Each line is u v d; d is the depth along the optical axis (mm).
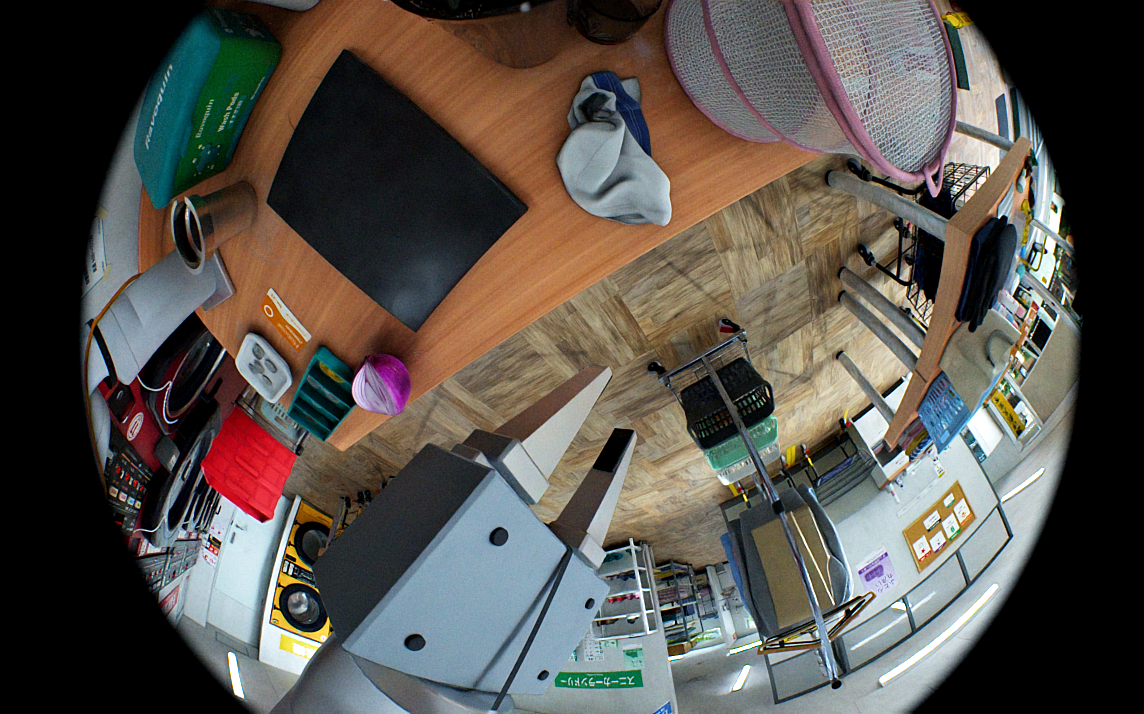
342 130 161
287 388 306
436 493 77
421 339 303
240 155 139
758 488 1565
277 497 682
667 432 1898
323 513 2788
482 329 303
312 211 195
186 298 145
